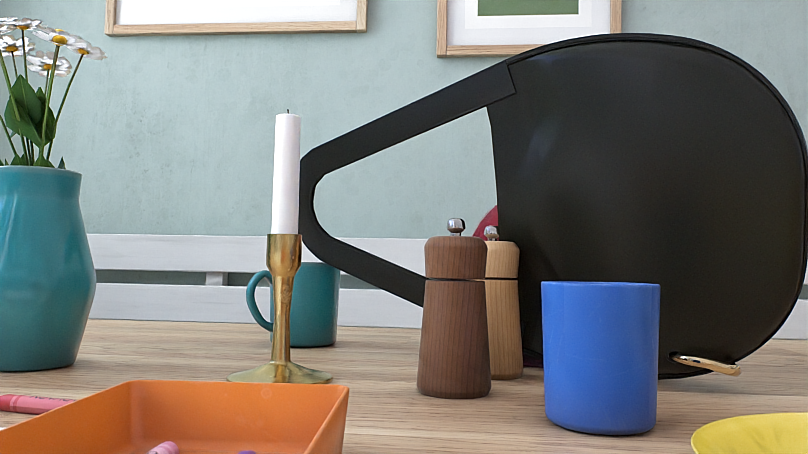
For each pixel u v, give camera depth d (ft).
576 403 1.227
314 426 1.046
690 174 1.610
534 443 1.158
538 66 1.822
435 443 1.146
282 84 4.972
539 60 1.817
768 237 1.551
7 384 1.601
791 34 4.631
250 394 1.056
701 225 1.619
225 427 1.049
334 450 0.907
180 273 4.949
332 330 2.454
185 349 2.294
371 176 4.857
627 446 1.151
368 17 4.942
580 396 1.223
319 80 4.946
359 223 4.841
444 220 4.781
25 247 1.768
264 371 1.684
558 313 1.262
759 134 1.527
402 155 4.845
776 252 1.547
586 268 1.803
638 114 1.654
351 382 1.719
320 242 2.385
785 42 4.631
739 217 1.577
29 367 1.777
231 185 4.957
